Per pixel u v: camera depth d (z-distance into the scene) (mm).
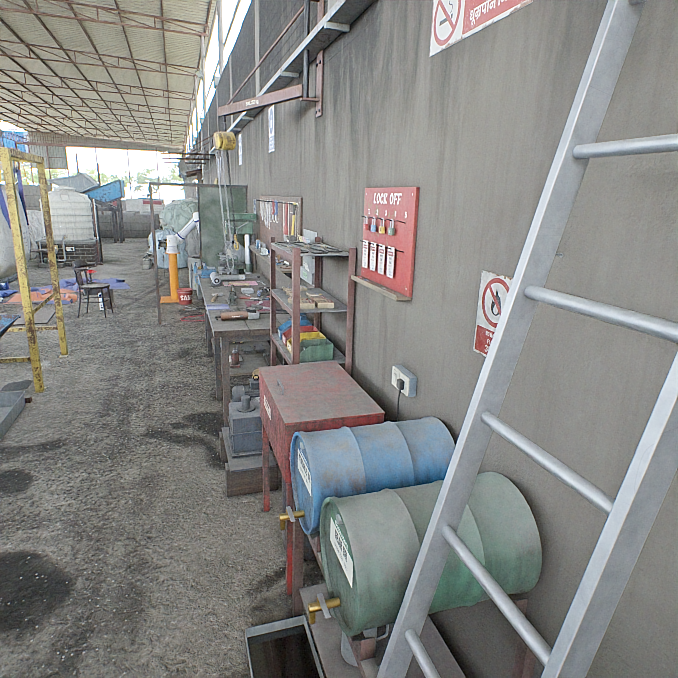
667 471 700
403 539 1301
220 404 4401
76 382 4803
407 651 1181
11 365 5209
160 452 3560
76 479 3198
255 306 3533
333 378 2588
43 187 5078
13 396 4216
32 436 3734
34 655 1985
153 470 3328
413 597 1139
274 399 2300
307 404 2256
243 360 4890
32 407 4227
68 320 7060
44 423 3946
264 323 3710
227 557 2552
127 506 2940
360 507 1364
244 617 2193
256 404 3290
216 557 2550
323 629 1945
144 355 5653
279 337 3406
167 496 3048
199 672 1935
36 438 3706
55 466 3340
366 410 2211
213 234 6874
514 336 1026
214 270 5672
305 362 2929
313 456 1666
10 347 5793
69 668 1936
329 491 1640
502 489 1473
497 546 1357
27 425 3905
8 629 2098
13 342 5983
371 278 2555
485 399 1048
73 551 2562
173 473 3299
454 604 1356
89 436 3760
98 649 2020
